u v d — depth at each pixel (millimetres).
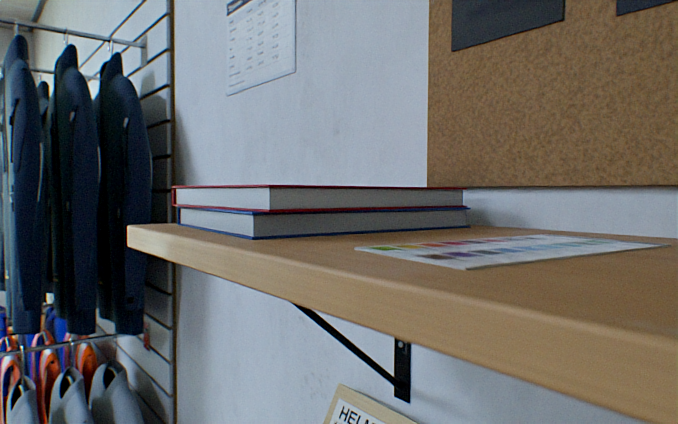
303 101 869
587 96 465
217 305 1182
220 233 437
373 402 692
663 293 185
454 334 181
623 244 350
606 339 138
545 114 498
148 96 1543
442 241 365
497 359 167
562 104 484
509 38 529
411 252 297
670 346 126
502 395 558
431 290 192
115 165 1340
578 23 470
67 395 1372
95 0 2165
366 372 746
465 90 576
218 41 1149
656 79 419
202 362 1264
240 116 1066
